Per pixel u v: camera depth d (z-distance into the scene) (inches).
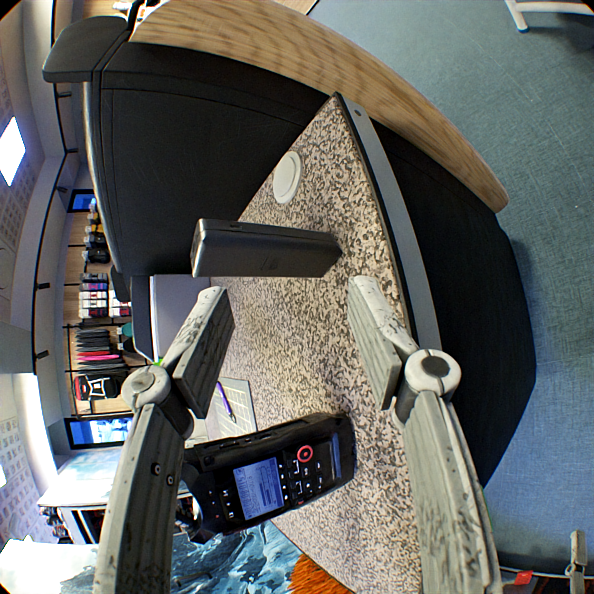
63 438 85.98
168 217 13.43
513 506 22.62
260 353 13.17
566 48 9.68
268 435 6.29
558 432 19.94
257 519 5.13
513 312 18.26
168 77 5.28
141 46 4.81
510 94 21.39
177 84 5.66
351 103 7.51
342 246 7.61
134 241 14.97
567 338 20.68
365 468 6.89
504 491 24.80
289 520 11.71
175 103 6.39
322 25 6.29
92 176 11.95
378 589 5.65
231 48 6.48
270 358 12.17
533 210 23.66
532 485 21.13
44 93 49.11
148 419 2.18
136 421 2.15
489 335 12.70
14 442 50.28
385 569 5.60
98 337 102.73
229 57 6.89
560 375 21.13
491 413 11.18
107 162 7.81
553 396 21.62
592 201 15.99
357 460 7.21
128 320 122.92
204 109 7.04
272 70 7.95
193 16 4.62
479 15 18.30
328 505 8.53
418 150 13.62
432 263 10.04
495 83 22.66
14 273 70.64
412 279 6.27
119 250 15.53
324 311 8.50
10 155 48.85
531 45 14.31
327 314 8.37
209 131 8.16
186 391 2.86
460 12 20.80
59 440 84.14
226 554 36.32
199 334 3.41
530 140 21.44
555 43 10.70
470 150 13.87
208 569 30.80
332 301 8.13
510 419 13.47
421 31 29.45
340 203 7.55
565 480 16.82
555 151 18.75
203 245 5.35
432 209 11.73
